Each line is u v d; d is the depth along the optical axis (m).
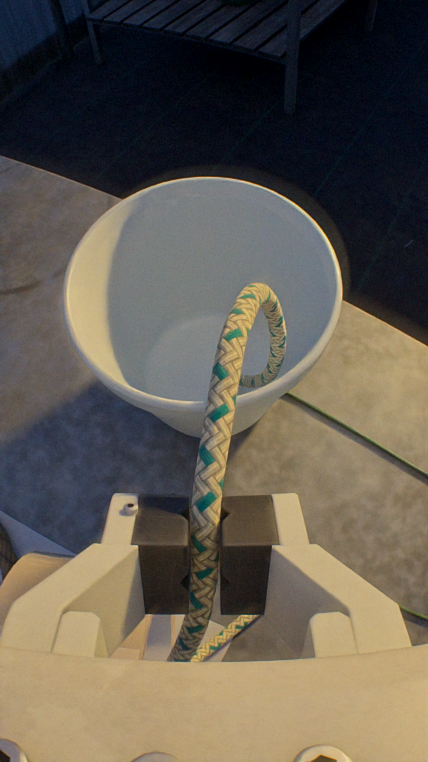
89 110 1.654
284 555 0.082
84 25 1.810
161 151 1.530
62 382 0.268
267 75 1.676
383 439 0.245
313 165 1.469
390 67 1.691
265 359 0.259
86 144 1.575
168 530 0.089
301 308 0.216
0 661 0.052
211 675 0.052
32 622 0.067
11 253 0.304
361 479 0.239
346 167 1.461
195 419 0.176
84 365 0.271
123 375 0.218
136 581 0.087
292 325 0.228
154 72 1.725
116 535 0.087
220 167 1.484
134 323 0.242
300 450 0.247
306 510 0.236
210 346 0.264
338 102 1.595
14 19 1.513
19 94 1.755
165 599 0.091
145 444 0.253
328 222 1.379
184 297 0.257
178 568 0.088
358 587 0.073
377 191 1.418
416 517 0.230
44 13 1.603
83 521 0.240
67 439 0.256
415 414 0.249
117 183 1.487
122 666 0.053
